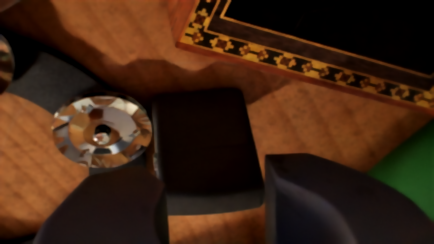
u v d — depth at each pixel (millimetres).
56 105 265
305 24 217
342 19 217
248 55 223
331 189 142
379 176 290
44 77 255
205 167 240
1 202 304
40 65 251
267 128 293
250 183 235
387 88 241
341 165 162
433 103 249
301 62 227
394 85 240
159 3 243
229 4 208
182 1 219
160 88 270
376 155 314
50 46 250
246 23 214
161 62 261
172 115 261
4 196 302
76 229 129
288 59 226
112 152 282
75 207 143
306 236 146
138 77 265
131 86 268
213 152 246
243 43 219
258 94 279
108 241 122
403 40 226
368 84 238
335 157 311
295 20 215
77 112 265
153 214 133
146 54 258
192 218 329
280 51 223
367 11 216
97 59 257
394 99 245
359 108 292
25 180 297
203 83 271
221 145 249
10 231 319
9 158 286
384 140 308
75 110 264
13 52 245
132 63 260
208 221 332
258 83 275
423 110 250
